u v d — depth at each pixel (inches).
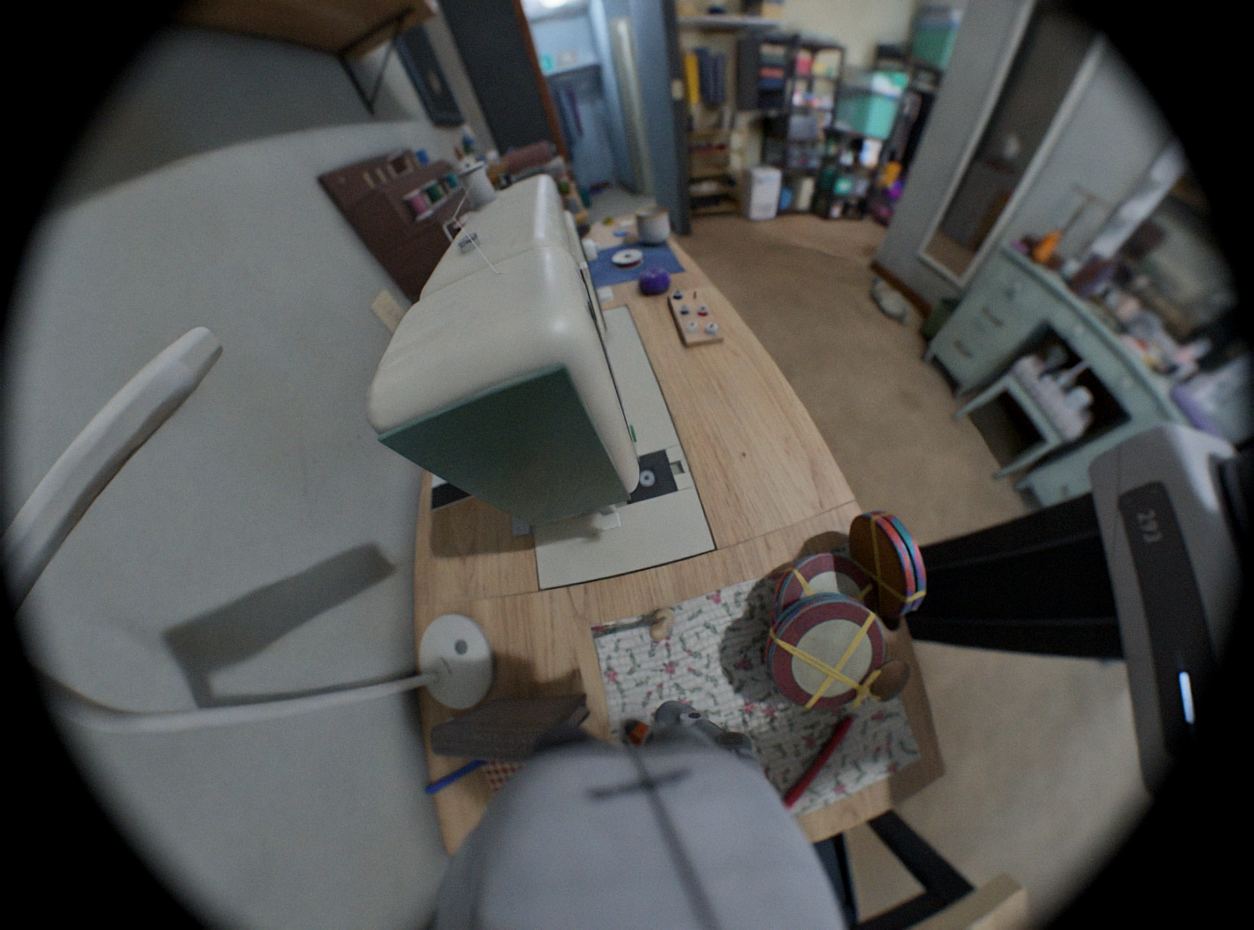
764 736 7.45
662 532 12.15
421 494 15.53
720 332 16.58
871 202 75.91
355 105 9.25
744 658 9.10
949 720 18.20
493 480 5.92
